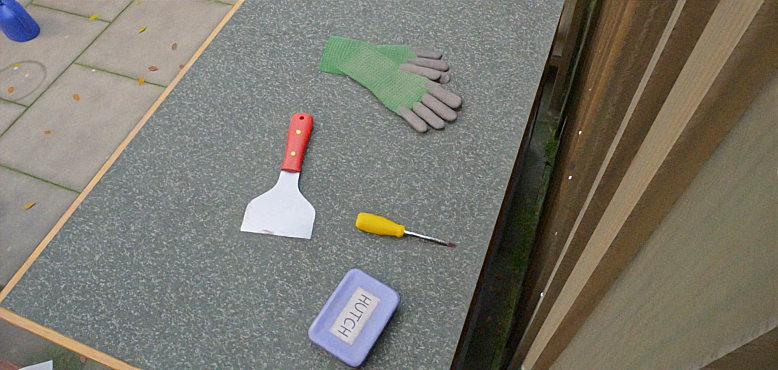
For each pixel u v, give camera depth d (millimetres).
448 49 933
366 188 775
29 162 2136
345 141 816
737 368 107
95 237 708
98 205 732
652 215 235
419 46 932
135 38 2531
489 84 896
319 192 766
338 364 643
